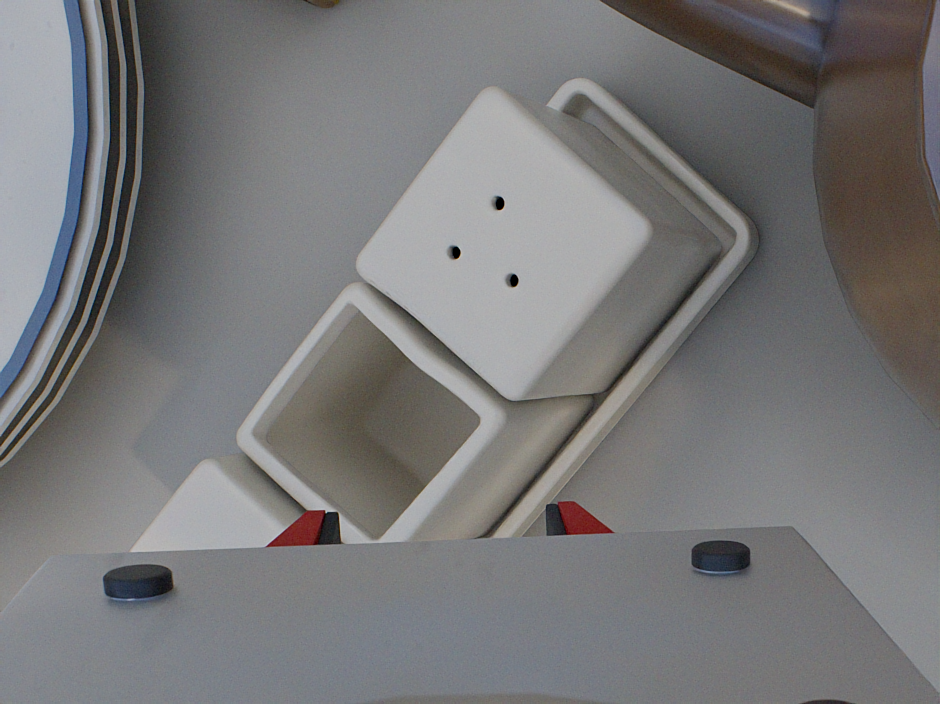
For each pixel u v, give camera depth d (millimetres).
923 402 290
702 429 367
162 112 378
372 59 367
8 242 361
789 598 150
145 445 393
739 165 356
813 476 364
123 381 392
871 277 277
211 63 374
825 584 154
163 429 392
